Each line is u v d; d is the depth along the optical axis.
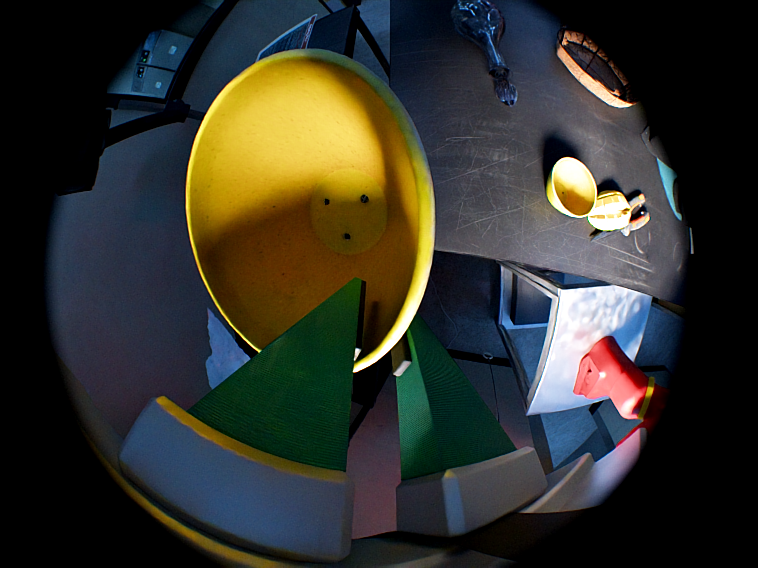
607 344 0.212
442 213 0.328
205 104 0.367
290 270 0.099
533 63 0.122
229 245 0.078
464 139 0.271
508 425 0.571
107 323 0.208
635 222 0.104
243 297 0.079
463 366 1.076
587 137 0.134
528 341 0.994
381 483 0.409
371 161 0.073
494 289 1.061
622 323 0.193
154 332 0.396
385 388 0.921
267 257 0.094
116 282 0.251
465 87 0.229
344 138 0.064
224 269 0.076
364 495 0.360
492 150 0.254
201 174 0.051
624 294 0.188
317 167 0.088
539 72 0.128
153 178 0.316
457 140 0.277
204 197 0.059
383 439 0.610
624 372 0.118
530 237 0.262
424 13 0.159
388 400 0.836
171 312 0.473
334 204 0.102
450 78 0.233
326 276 0.102
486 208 0.289
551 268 0.251
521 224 0.265
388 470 0.464
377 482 0.414
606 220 0.149
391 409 0.777
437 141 0.294
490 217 0.290
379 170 0.075
